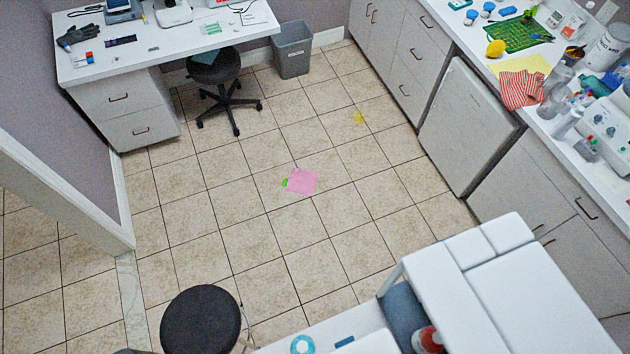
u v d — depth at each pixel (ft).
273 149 8.385
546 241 5.728
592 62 5.522
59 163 5.312
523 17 6.057
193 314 4.803
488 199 6.740
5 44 4.978
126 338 6.361
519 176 5.806
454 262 2.595
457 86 6.467
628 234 4.356
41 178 4.672
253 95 9.193
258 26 6.736
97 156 6.942
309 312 6.621
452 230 7.462
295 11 8.901
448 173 7.682
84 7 6.926
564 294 2.493
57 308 6.584
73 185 5.508
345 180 8.008
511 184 6.037
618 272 4.724
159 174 8.006
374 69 9.719
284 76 9.330
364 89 9.356
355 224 7.493
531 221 5.890
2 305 6.596
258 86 9.348
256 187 7.890
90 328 6.427
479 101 6.067
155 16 6.829
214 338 4.663
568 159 4.785
